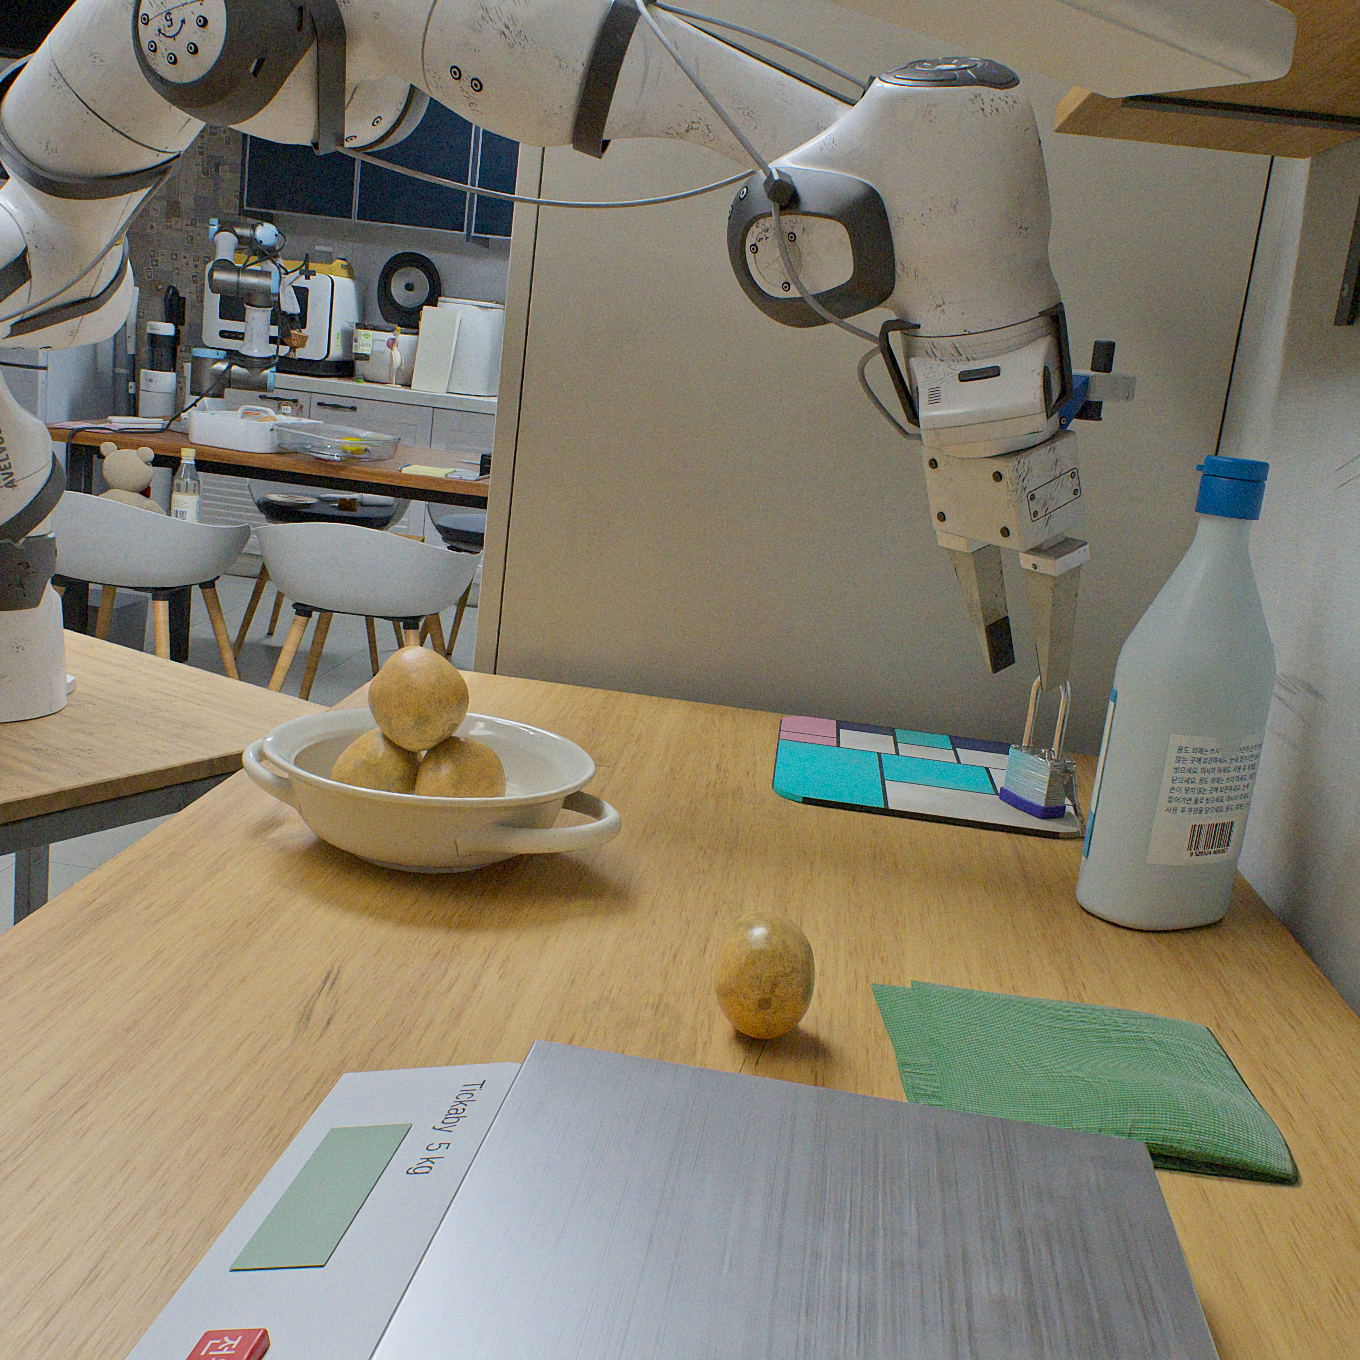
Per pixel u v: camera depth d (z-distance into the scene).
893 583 1.178
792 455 1.165
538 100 0.893
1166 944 0.761
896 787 0.974
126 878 0.687
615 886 0.750
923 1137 0.457
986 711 1.191
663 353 1.159
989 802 0.965
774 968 0.577
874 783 0.977
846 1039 0.610
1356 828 0.773
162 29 0.897
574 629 1.209
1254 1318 0.454
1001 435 0.772
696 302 1.149
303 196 6.063
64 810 1.037
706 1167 0.425
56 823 1.032
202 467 3.831
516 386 1.177
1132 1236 0.416
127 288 1.204
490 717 0.840
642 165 1.133
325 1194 0.422
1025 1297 0.382
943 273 0.788
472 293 6.412
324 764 0.791
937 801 0.953
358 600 3.451
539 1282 0.365
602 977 0.642
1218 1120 0.551
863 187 0.789
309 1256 0.390
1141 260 1.113
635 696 1.159
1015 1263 0.397
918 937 0.731
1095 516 1.153
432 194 6.014
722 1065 0.575
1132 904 0.770
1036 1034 0.623
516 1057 0.562
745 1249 0.389
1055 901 0.806
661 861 0.795
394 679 0.733
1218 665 0.745
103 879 0.683
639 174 1.135
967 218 0.769
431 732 0.732
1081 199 1.109
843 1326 0.362
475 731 0.834
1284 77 0.771
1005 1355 0.358
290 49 0.908
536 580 1.204
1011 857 0.872
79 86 1.003
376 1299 0.368
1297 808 0.864
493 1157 0.418
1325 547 0.875
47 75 1.011
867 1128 0.458
